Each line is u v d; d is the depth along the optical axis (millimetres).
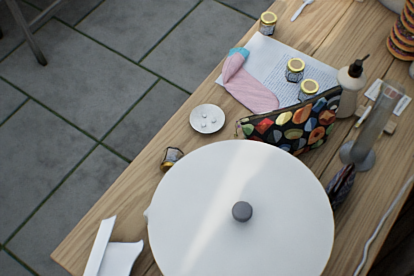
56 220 1906
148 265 948
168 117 2161
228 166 869
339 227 987
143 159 1072
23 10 2526
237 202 796
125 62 2330
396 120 1123
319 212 828
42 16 2207
